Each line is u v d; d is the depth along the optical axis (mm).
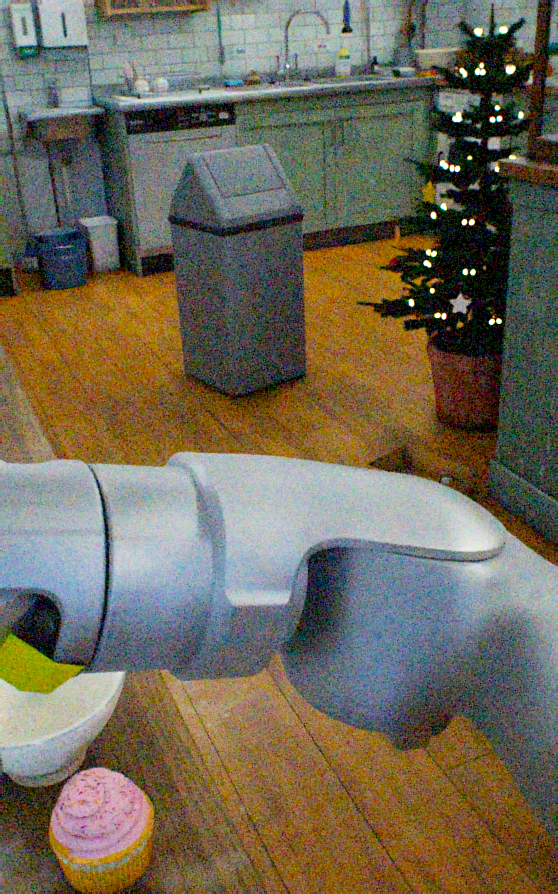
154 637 235
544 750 207
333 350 3705
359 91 4996
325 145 5041
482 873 1439
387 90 5058
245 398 3286
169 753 622
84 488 232
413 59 5672
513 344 2301
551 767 205
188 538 236
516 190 2142
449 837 1505
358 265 4926
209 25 5114
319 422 3060
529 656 224
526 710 216
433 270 2771
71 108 4939
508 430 2401
